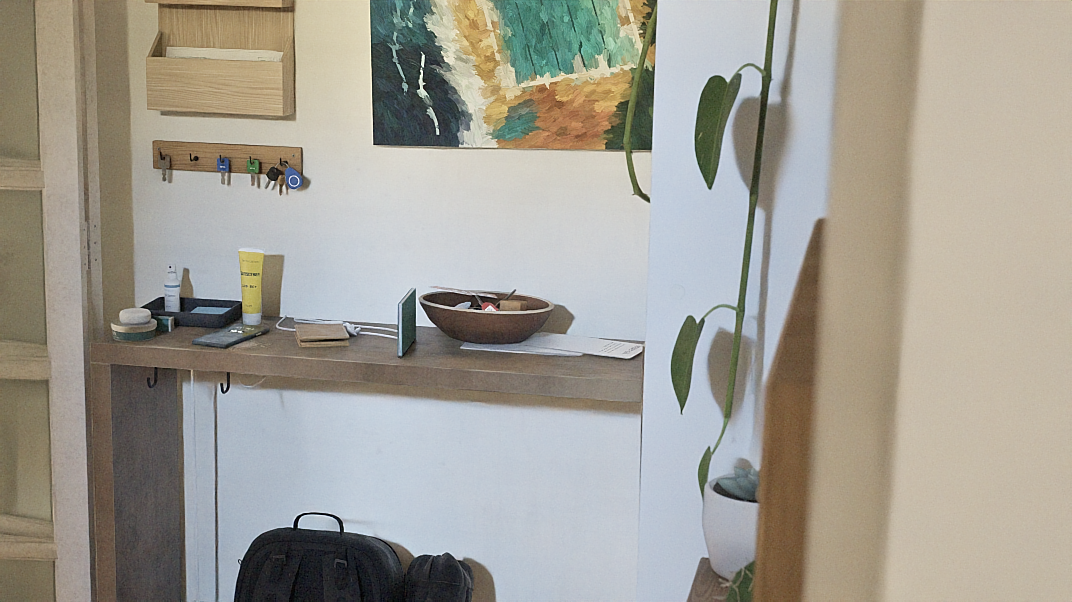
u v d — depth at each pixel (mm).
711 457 1362
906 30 283
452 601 3324
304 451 3538
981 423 281
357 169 3400
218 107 3357
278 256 3467
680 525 1462
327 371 3138
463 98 3303
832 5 1356
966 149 273
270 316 3457
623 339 3363
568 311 3374
